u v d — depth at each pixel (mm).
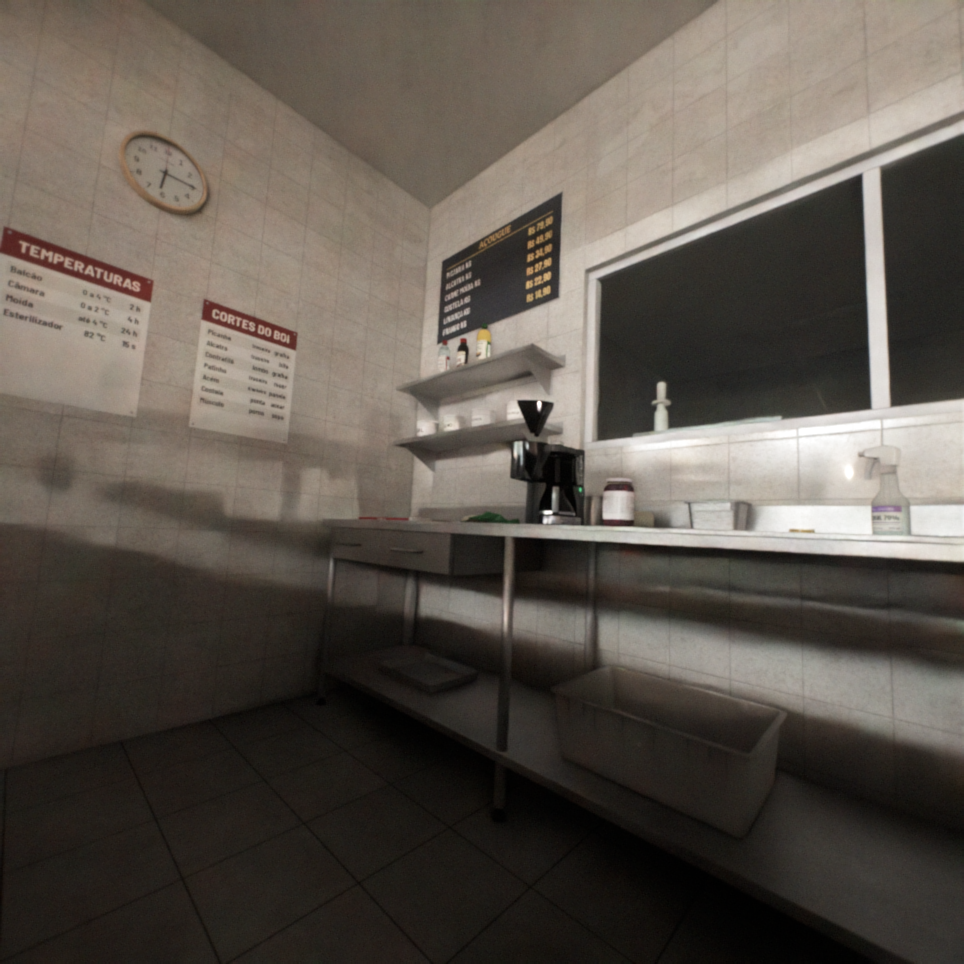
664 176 1816
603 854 1216
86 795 1362
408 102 2215
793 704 1342
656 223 1818
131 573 1740
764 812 1111
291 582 2195
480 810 1381
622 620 1738
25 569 1530
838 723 1267
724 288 3700
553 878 1122
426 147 2471
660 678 1507
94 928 928
